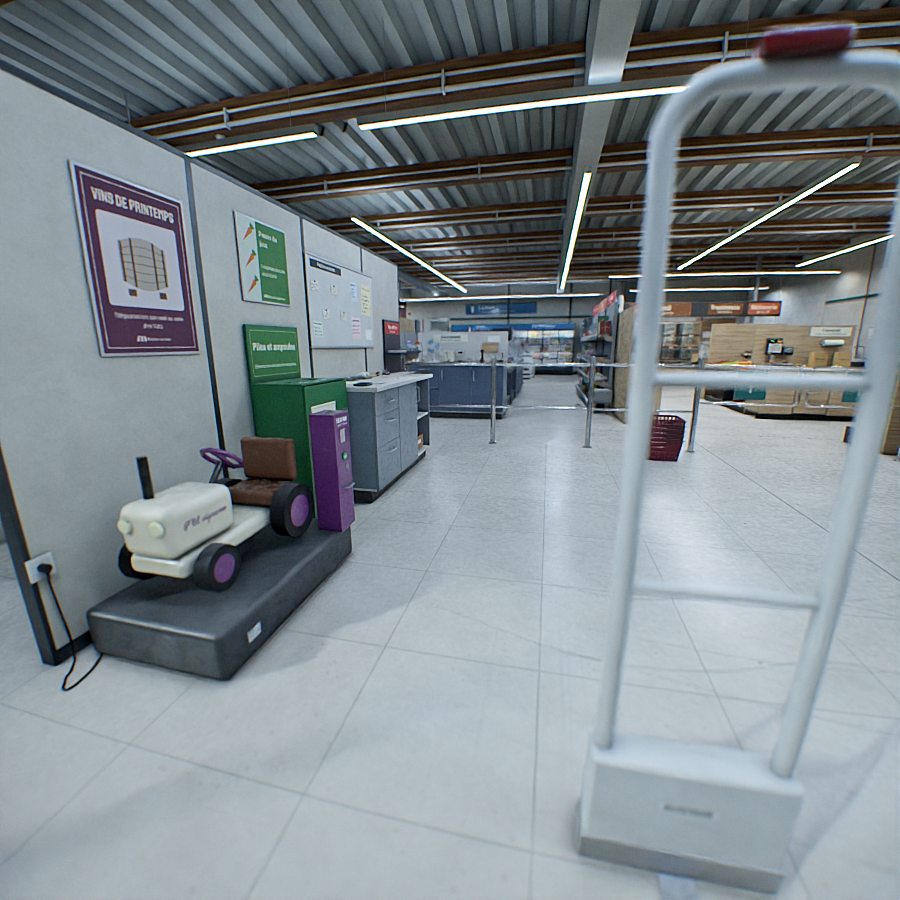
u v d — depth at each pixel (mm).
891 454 4451
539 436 5529
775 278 13629
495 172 5811
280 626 1784
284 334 2810
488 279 16348
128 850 952
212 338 2233
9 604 1912
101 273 1631
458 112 3296
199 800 1073
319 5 3264
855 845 938
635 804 885
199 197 2089
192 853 952
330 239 3376
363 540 2589
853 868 893
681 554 2371
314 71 3952
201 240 2121
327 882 902
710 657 1574
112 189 1648
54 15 3084
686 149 5290
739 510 2991
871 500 3139
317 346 3234
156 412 1925
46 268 1449
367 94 4050
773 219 8635
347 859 947
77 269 1552
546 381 14112
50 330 1476
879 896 838
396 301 4906
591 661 1570
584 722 1309
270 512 1930
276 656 1607
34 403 1439
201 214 2109
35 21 3178
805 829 981
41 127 1394
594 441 5216
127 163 1711
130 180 1730
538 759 1191
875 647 1591
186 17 3205
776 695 1387
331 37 3572
